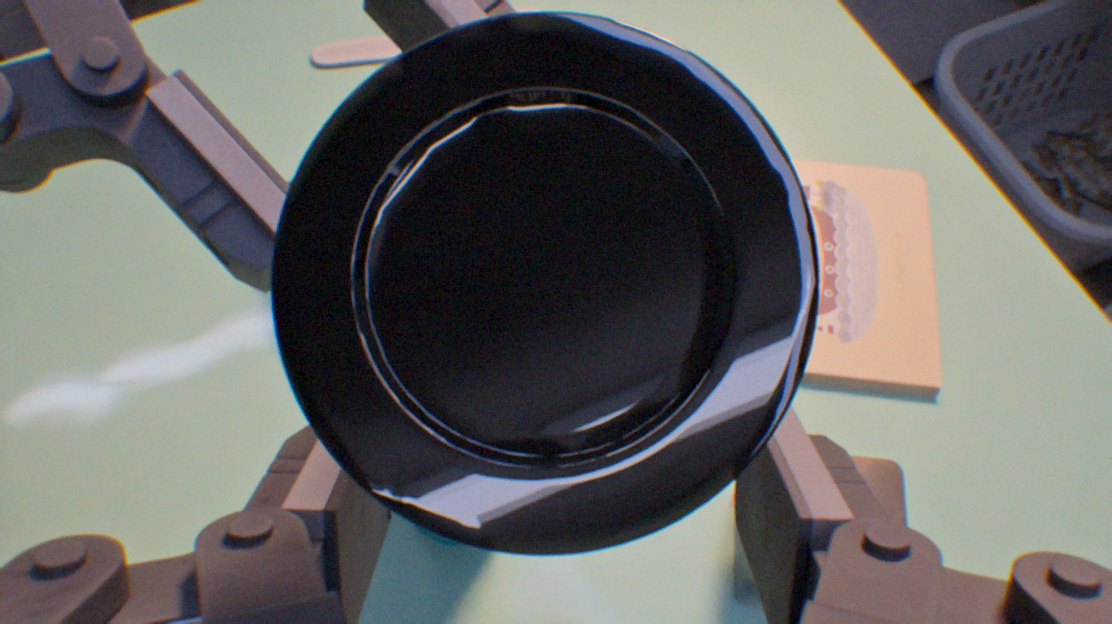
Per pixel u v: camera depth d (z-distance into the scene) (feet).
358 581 0.415
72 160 0.494
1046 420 1.916
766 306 0.262
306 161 0.272
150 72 0.471
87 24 0.455
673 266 0.267
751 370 0.261
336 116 0.273
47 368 1.918
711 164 0.267
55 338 1.950
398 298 0.269
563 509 0.258
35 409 1.876
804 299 0.262
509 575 1.745
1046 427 1.909
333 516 0.369
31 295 1.996
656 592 1.737
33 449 1.837
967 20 5.524
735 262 0.264
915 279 2.021
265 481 0.414
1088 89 5.222
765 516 0.430
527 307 0.267
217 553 0.333
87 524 1.771
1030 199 3.990
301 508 0.369
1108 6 4.691
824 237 2.066
